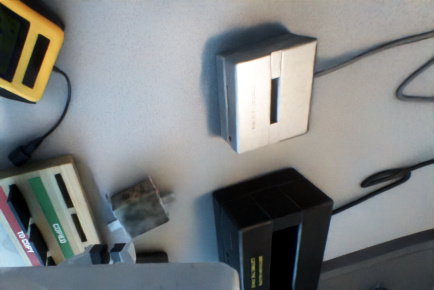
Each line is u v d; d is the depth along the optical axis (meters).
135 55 0.269
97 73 0.271
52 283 0.200
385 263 0.587
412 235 0.586
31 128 0.286
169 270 0.191
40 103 0.276
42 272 0.214
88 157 0.314
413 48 0.320
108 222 0.349
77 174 0.309
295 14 0.276
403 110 0.359
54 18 0.219
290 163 0.370
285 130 0.292
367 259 0.568
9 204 0.273
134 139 0.312
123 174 0.332
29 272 0.217
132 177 0.337
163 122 0.308
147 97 0.291
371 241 0.490
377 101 0.345
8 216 0.310
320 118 0.342
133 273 0.195
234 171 0.360
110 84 0.278
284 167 0.371
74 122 0.291
